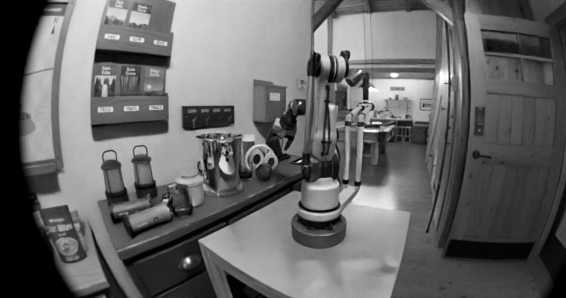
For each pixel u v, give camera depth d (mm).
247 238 516
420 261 1367
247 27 1267
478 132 1180
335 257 450
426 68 5331
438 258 1349
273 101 1383
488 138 1164
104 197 529
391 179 3570
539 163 883
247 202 782
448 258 1311
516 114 1016
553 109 794
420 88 7508
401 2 5213
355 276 376
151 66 726
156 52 701
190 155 972
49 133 297
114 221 399
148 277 364
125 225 378
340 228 516
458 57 1417
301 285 351
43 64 234
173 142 879
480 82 1164
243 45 1258
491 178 1148
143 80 700
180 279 465
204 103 1040
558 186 760
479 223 1185
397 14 5541
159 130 806
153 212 466
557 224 681
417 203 2515
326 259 443
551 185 789
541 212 825
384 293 312
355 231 569
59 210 212
